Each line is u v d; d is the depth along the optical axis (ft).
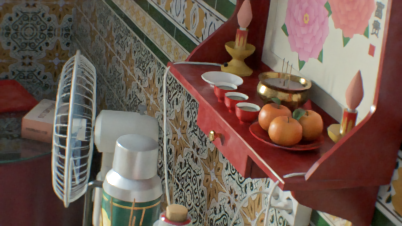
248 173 5.023
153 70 8.789
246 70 6.081
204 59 6.218
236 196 6.784
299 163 4.677
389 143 4.570
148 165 5.806
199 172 7.559
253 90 5.784
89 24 11.456
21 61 12.404
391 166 4.640
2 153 9.055
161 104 8.549
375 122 4.477
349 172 4.543
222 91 5.388
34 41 12.360
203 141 7.461
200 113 5.685
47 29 12.364
